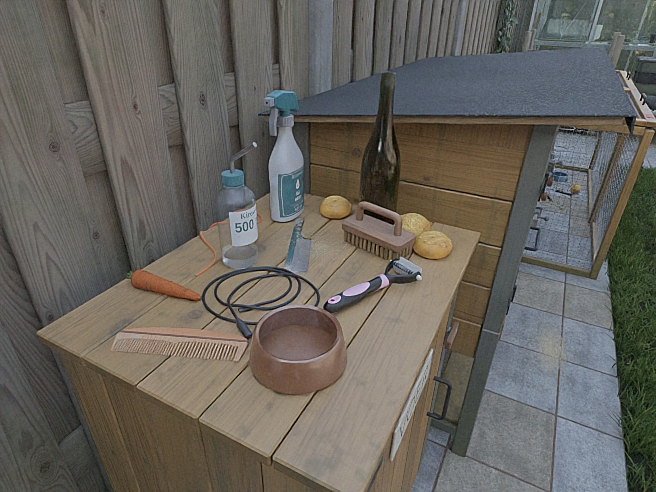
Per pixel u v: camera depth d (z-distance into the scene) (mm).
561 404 1502
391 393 531
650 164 3799
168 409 520
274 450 464
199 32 865
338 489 425
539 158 857
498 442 1368
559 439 1381
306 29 1203
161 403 522
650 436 1343
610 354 1720
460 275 764
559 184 3336
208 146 968
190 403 514
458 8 2596
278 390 524
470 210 984
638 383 1521
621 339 1751
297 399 521
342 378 550
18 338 720
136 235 848
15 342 717
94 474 945
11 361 686
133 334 608
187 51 849
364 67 1609
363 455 458
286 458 453
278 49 1164
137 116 784
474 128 902
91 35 673
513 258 972
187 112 888
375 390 534
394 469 753
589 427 1423
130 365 564
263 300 691
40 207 668
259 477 530
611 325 1876
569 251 2432
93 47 681
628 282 2150
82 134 717
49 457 794
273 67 1138
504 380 1593
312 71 1268
